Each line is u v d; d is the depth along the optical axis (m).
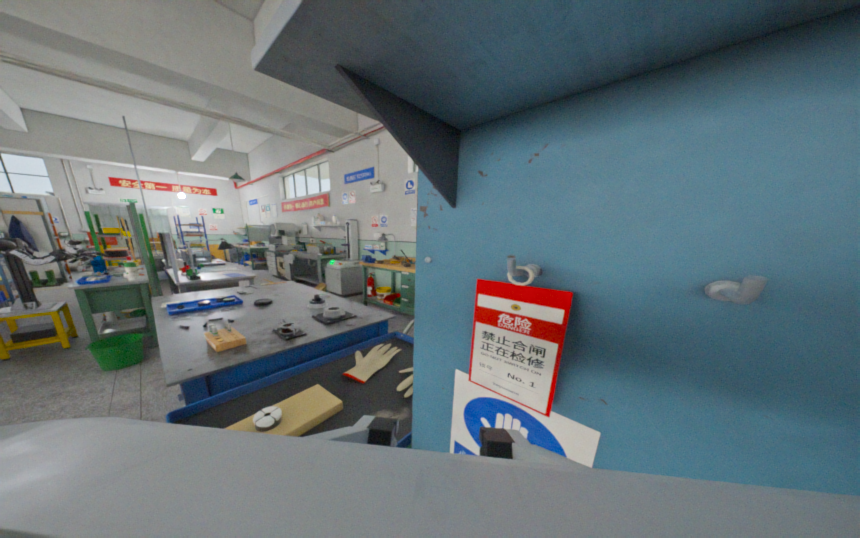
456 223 0.244
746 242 0.129
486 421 0.260
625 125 0.152
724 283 0.134
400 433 0.552
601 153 0.162
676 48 0.124
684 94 0.134
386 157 3.471
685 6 0.102
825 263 0.115
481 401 0.260
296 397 0.630
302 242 5.466
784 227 0.121
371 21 0.111
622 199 0.159
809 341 0.121
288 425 0.539
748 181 0.125
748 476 0.142
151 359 2.007
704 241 0.138
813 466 0.127
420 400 0.327
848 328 0.114
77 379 1.726
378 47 0.126
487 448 0.084
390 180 3.494
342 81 0.155
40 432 0.055
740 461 0.143
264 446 0.056
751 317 0.132
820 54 0.107
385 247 3.811
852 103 0.104
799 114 0.113
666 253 0.149
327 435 0.079
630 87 0.148
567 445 0.208
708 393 0.147
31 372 1.803
